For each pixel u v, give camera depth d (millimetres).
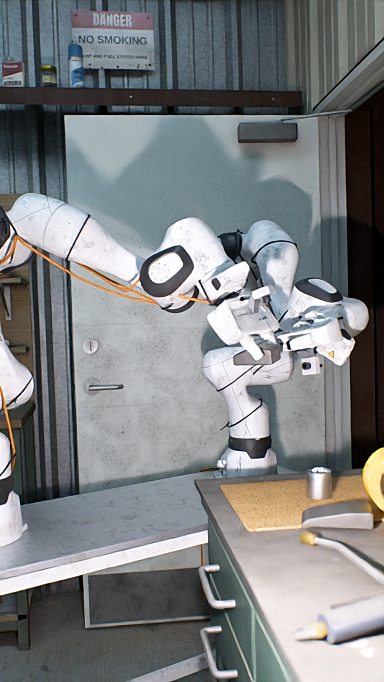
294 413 2487
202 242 1194
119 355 2409
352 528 990
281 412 2482
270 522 1017
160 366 2426
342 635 640
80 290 2384
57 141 2746
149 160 2389
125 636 2399
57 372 2788
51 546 1303
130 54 2739
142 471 2436
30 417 2678
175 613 2472
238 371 1654
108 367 2406
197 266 1193
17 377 1366
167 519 1450
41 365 2748
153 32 2784
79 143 2360
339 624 642
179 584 2468
